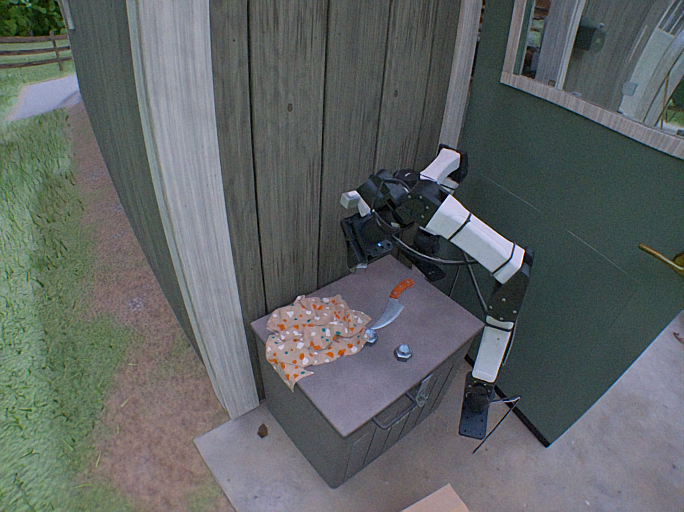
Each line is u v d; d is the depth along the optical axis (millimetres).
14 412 1210
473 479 1161
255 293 1074
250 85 738
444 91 1141
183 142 683
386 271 1293
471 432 800
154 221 1168
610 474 1118
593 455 1186
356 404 876
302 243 1093
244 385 1248
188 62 602
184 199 751
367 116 989
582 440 1246
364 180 1122
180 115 650
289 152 890
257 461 1211
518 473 1163
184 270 851
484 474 1174
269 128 818
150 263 1912
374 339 1019
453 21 990
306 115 863
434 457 1244
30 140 3983
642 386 1440
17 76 8561
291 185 950
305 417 1011
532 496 1081
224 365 1120
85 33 1813
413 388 941
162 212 835
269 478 1161
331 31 772
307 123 877
